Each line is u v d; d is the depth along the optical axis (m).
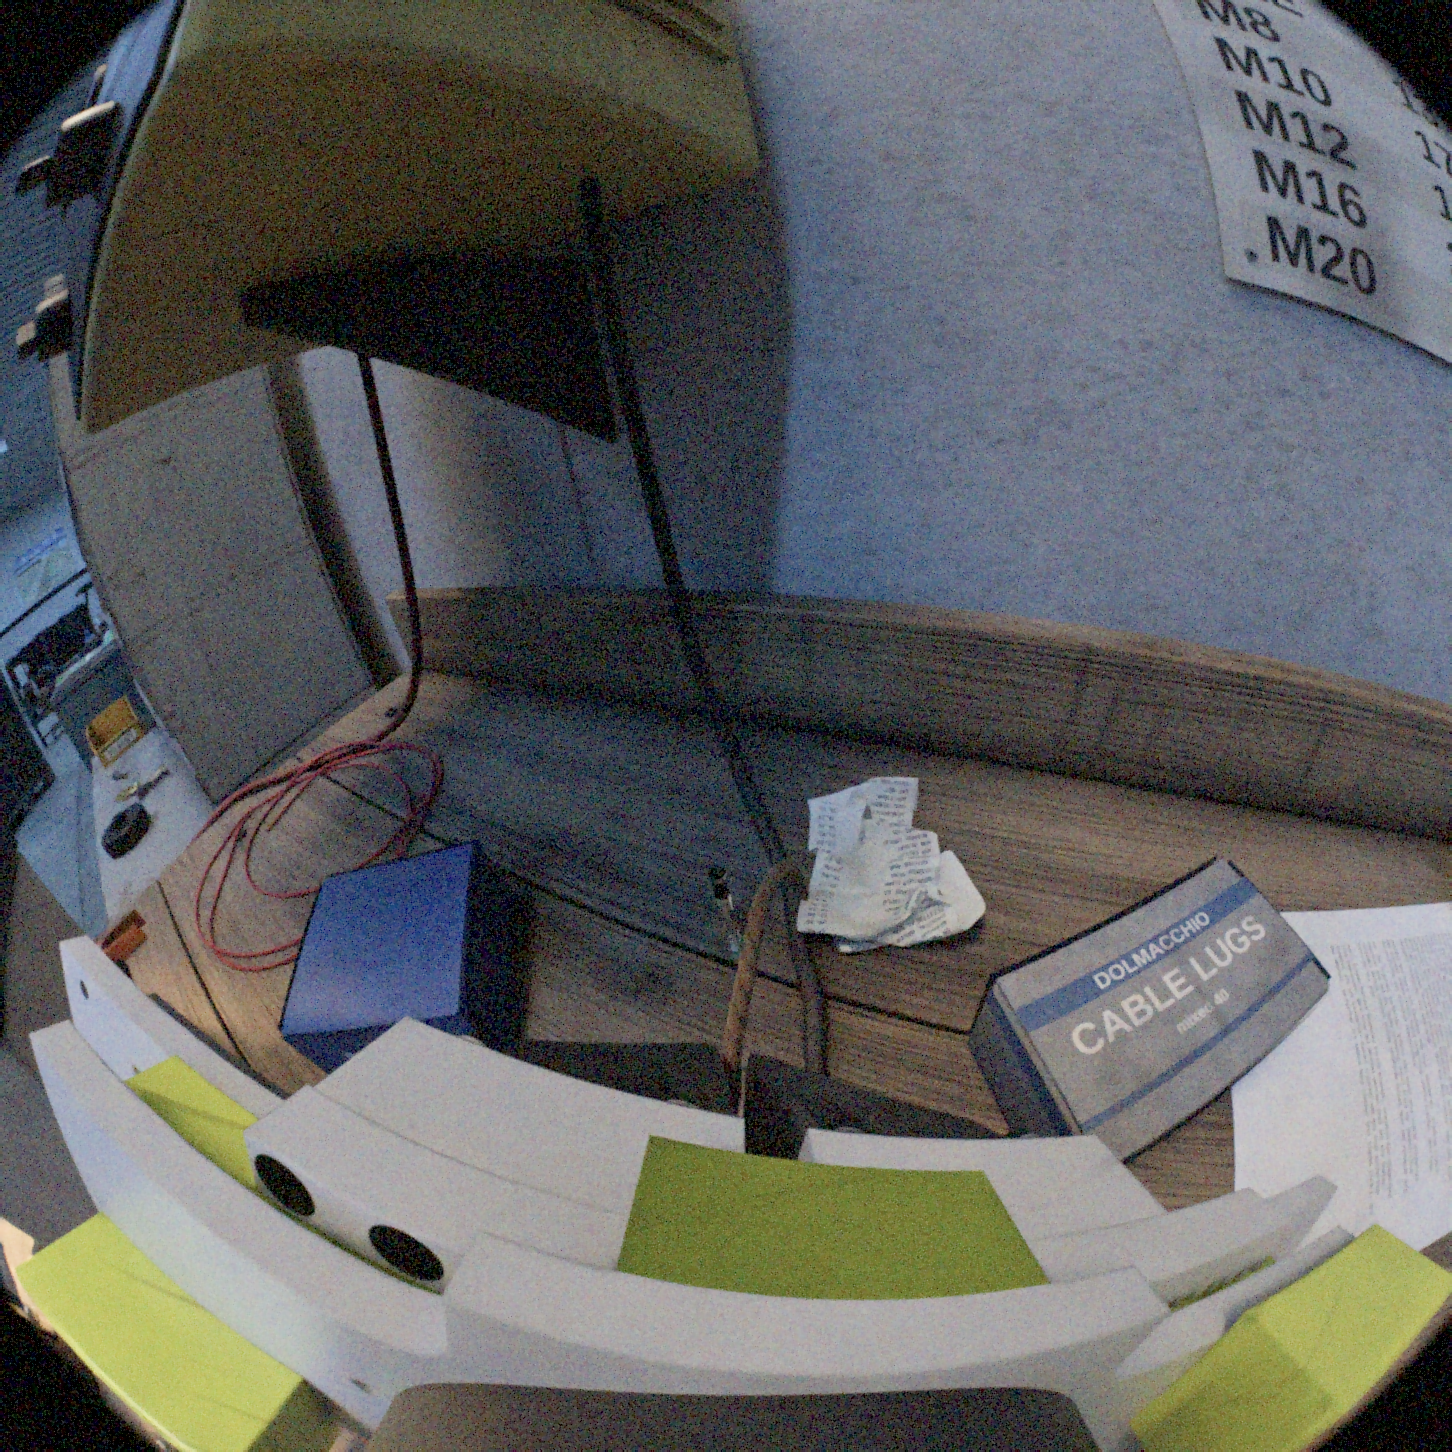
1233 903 0.141
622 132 0.116
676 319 0.281
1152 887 0.205
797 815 0.284
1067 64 0.102
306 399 0.463
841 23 0.128
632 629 0.356
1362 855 0.172
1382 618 0.172
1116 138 0.121
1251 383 0.163
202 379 0.185
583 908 0.257
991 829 0.254
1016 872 0.231
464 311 0.218
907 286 0.221
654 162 0.147
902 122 0.163
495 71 0.065
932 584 0.312
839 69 0.150
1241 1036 0.106
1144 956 0.138
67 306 0.066
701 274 0.258
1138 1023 0.122
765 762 0.323
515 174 0.129
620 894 0.256
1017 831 0.250
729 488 0.335
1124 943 0.145
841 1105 0.075
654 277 0.268
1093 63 0.094
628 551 0.398
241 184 0.058
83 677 0.843
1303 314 0.124
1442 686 0.156
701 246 0.247
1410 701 0.146
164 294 0.083
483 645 0.442
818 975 0.208
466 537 0.468
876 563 0.321
